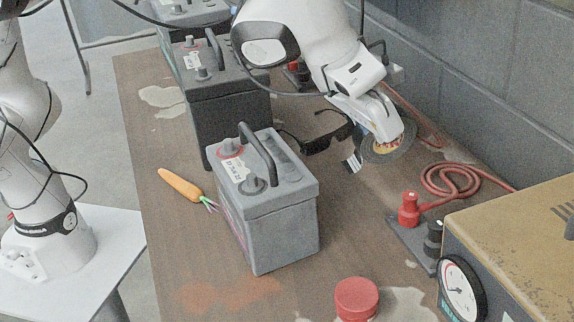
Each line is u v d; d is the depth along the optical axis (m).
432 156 1.094
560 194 0.677
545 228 0.628
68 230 1.093
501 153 1.006
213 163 0.872
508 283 0.568
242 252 0.903
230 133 1.080
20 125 0.951
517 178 0.980
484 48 0.972
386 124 0.779
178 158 1.165
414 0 1.157
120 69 1.602
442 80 1.141
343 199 1.000
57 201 1.059
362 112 0.816
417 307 0.779
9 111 0.946
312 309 0.791
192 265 0.888
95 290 1.075
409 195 0.876
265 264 0.843
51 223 1.058
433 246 0.821
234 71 1.049
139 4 3.532
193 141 1.220
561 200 0.667
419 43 1.184
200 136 1.062
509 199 0.677
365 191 1.015
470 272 0.616
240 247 0.897
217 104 1.036
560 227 0.627
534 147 0.913
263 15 0.732
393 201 0.983
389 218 0.927
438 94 1.166
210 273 0.869
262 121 1.089
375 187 1.023
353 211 0.969
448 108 1.141
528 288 0.556
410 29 1.205
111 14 3.485
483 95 1.011
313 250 0.876
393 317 0.768
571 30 0.768
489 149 1.039
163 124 1.298
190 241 0.937
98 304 1.044
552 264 0.580
